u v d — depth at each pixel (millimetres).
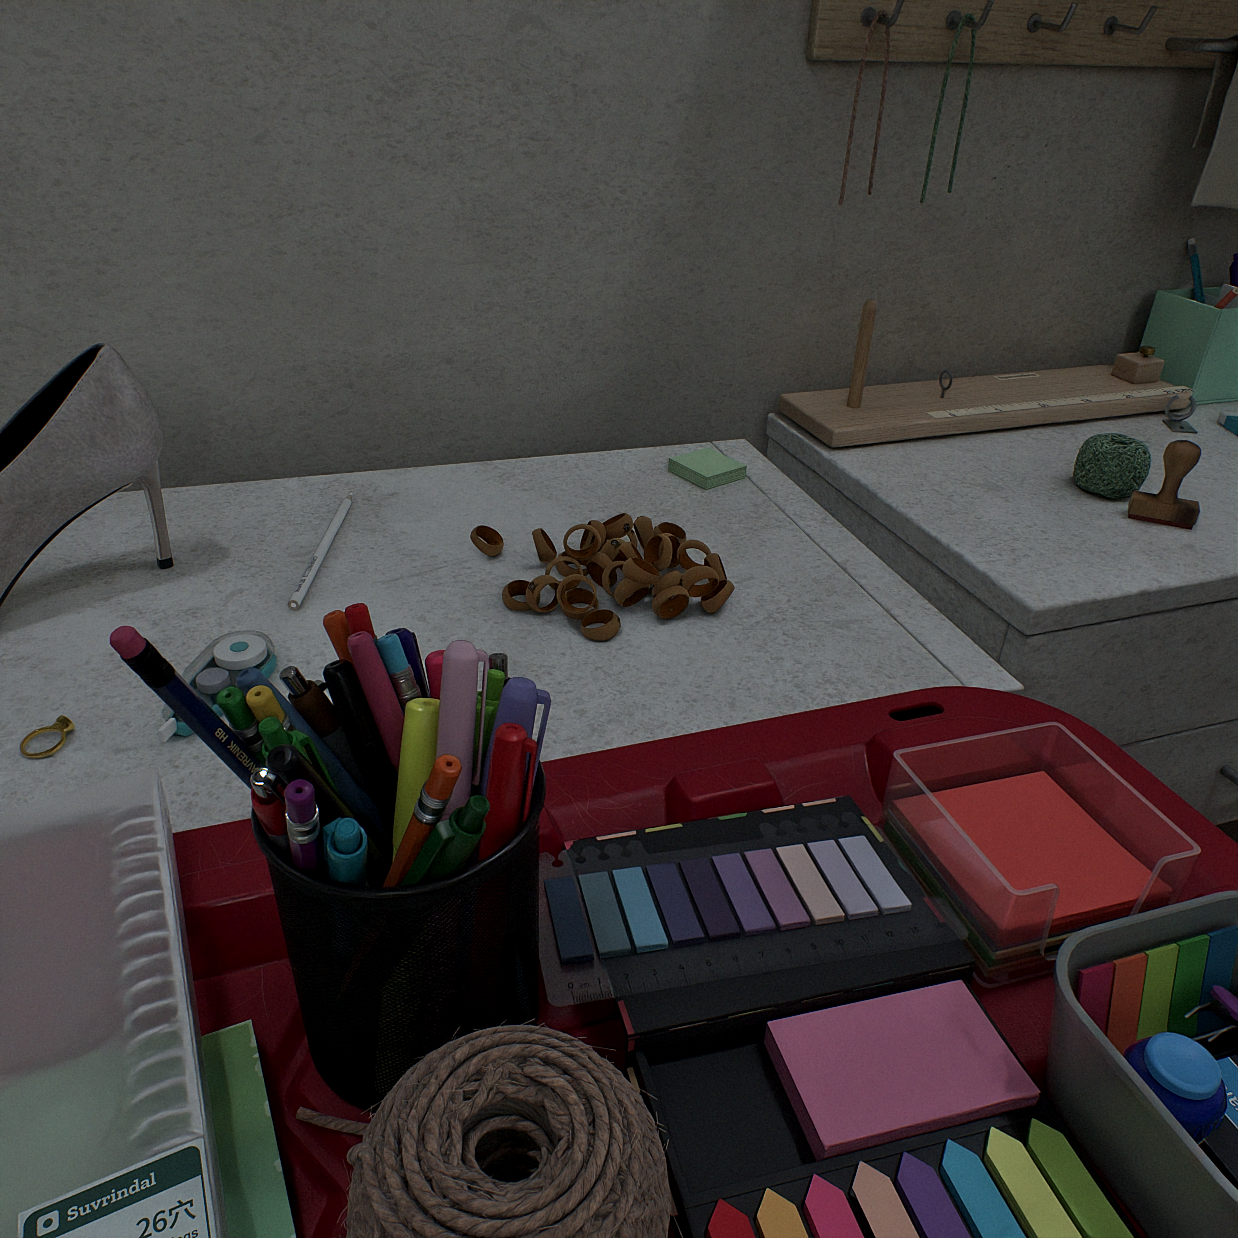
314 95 707
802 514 737
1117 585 668
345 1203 303
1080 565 691
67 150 676
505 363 851
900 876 397
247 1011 354
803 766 462
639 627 594
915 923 374
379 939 277
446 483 766
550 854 405
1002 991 371
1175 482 738
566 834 425
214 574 633
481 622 594
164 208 712
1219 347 969
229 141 704
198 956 369
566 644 576
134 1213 257
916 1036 337
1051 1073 328
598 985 368
